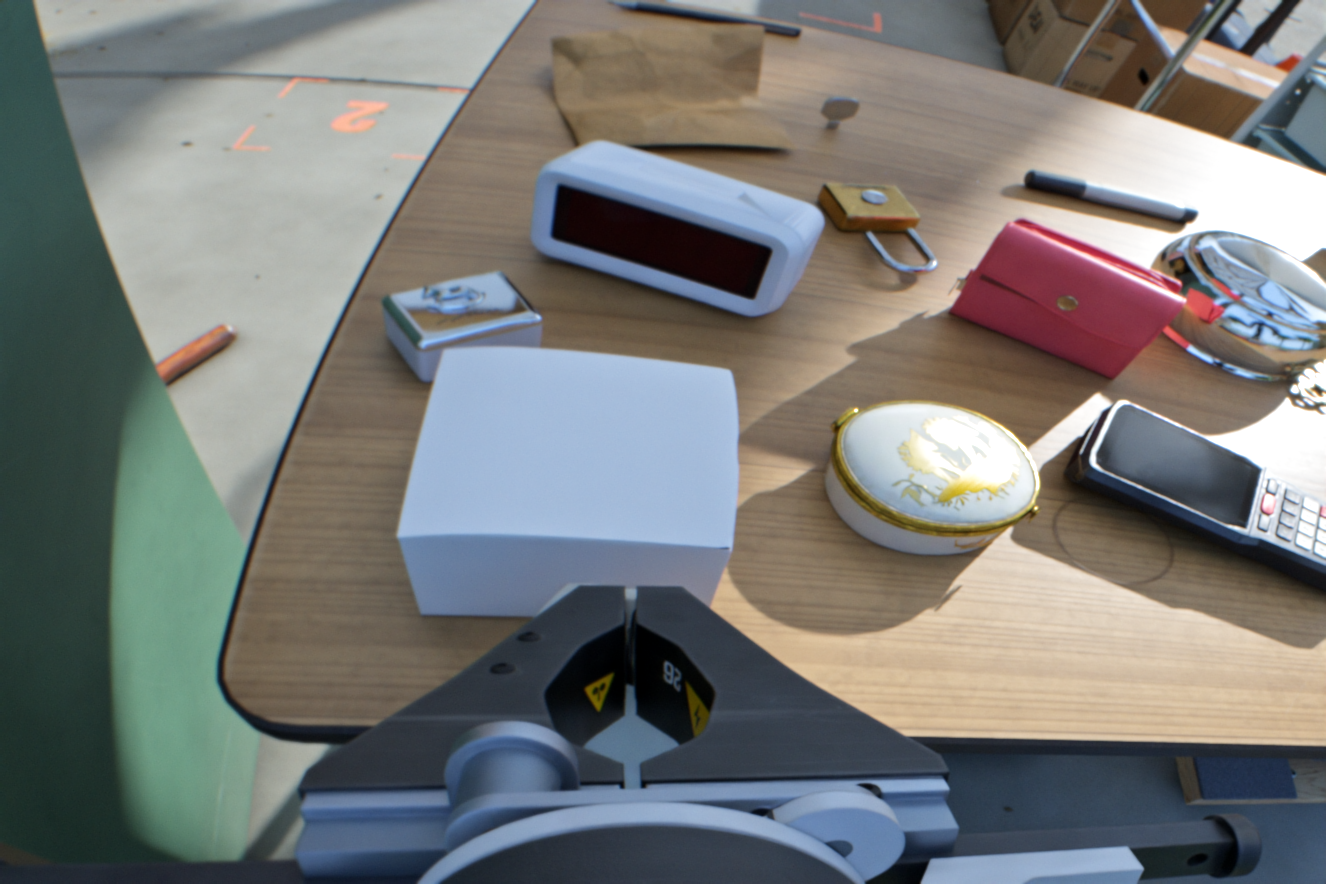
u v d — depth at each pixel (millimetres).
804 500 392
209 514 664
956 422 397
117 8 1043
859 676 370
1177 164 678
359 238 1121
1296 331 526
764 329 422
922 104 574
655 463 295
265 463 958
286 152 1114
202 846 698
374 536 307
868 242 467
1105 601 438
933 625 394
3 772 392
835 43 574
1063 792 1251
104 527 486
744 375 406
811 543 385
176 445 572
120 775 543
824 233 469
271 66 1158
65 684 460
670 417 304
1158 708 425
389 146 1204
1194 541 479
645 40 438
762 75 519
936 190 528
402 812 108
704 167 455
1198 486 460
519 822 92
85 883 89
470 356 282
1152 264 539
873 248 466
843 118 511
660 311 401
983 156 569
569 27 468
